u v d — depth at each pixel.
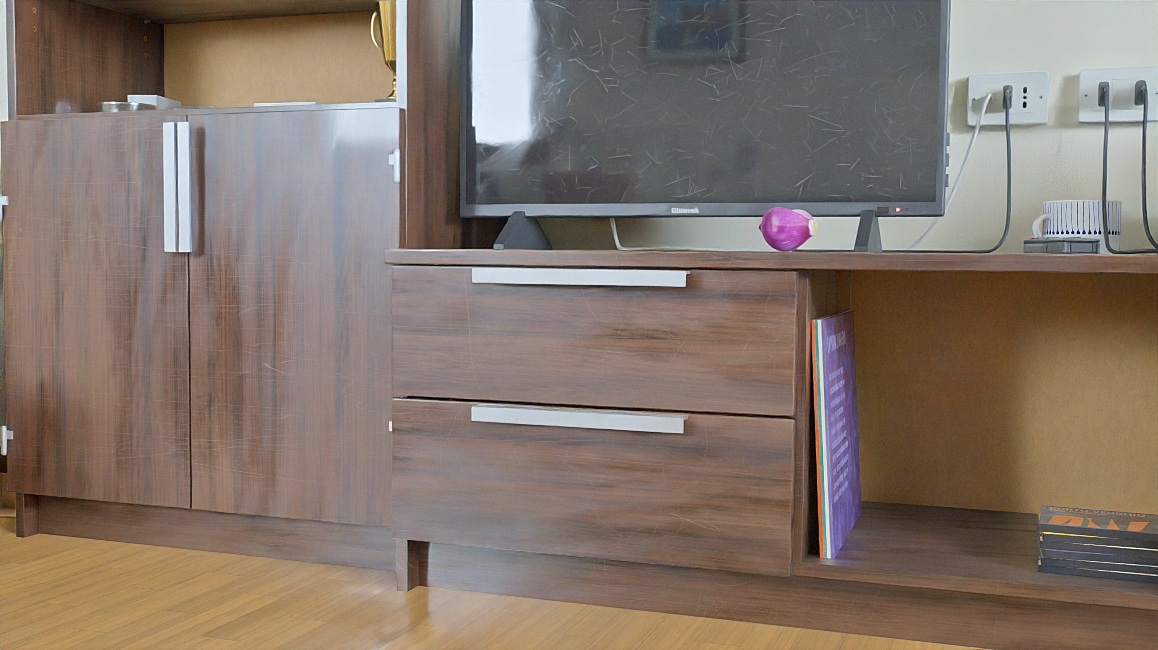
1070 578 1.514
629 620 1.651
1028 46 1.883
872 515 1.873
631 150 1.811
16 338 2.046
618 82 1.812
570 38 1.833
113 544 2.050
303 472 1.873
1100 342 1.855
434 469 1.730
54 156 1.998
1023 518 1.862
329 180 1.829
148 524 2.044
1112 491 1.861
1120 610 1.488
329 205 1.832
